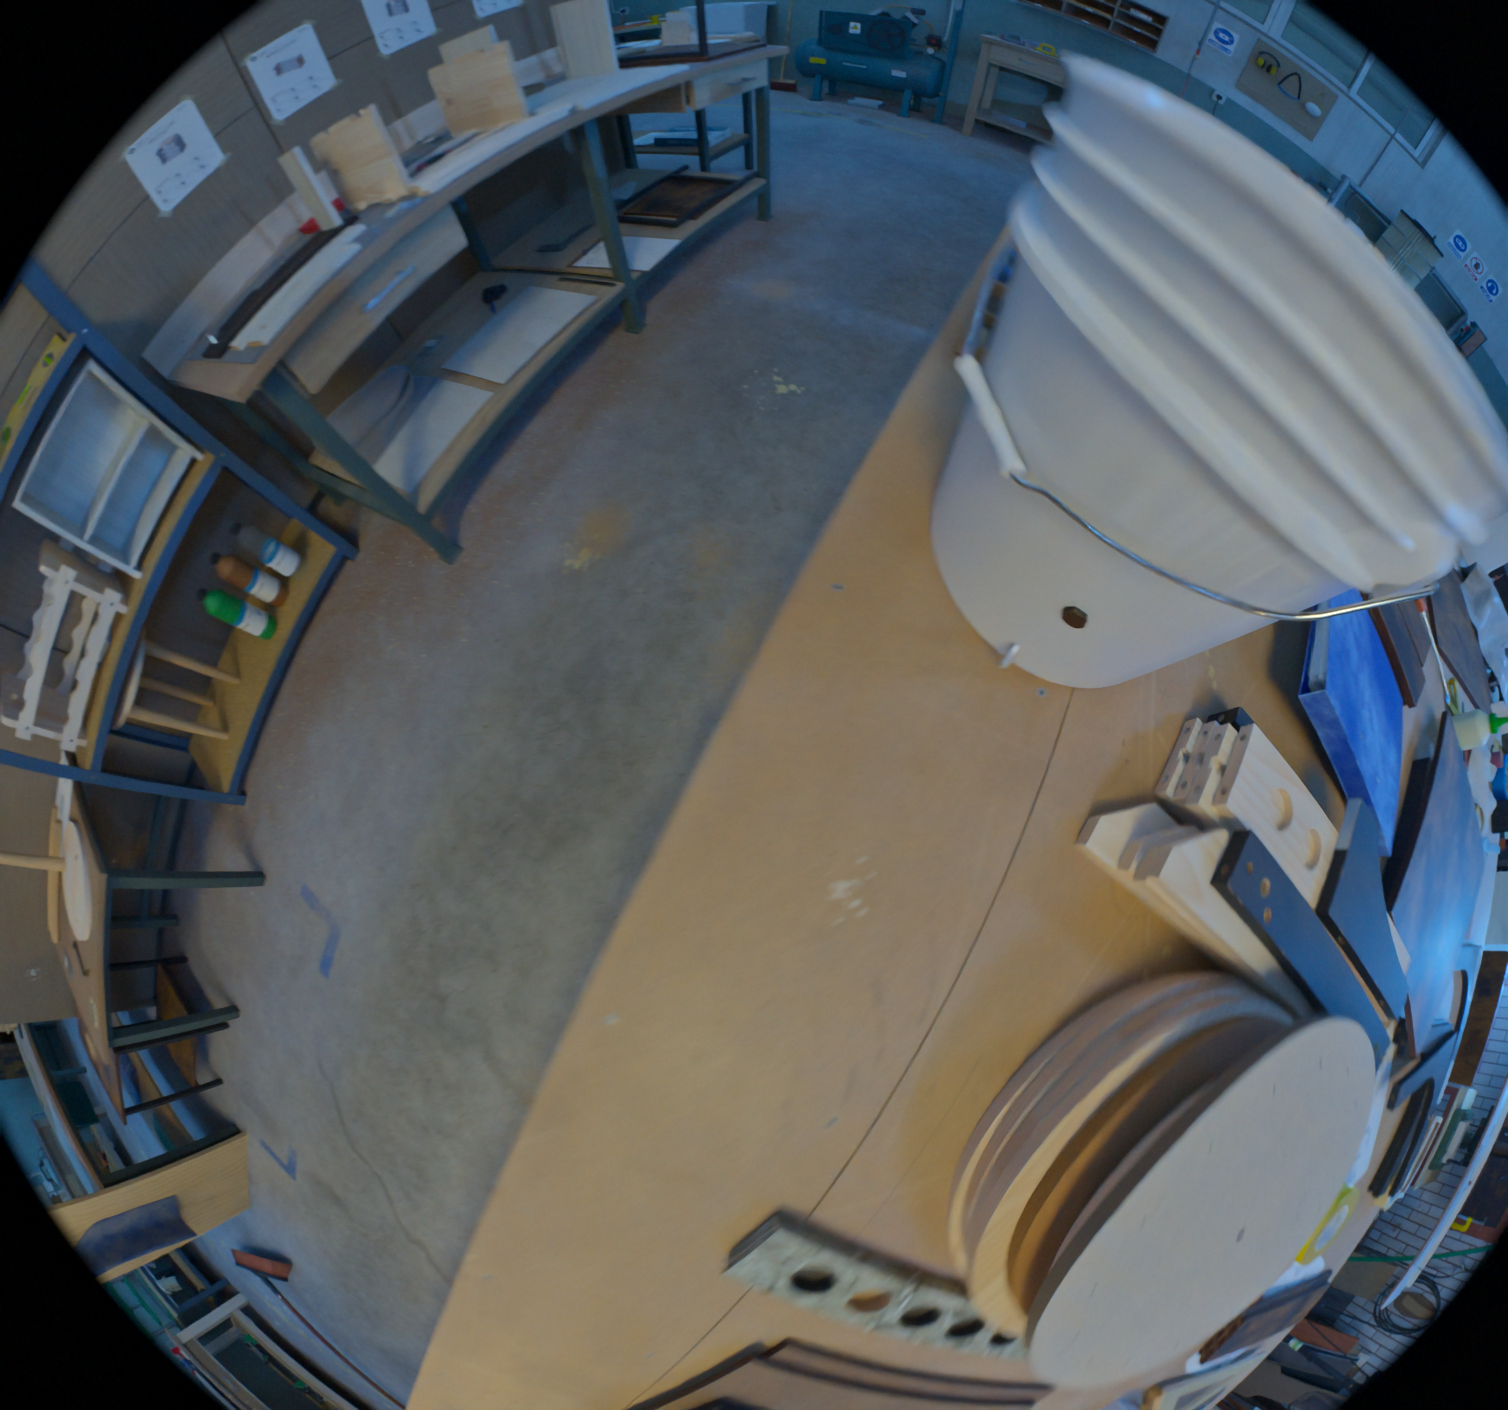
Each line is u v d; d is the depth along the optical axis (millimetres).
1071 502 226
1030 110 1731
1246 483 130
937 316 1405
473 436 1050
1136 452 171
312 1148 833
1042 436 218
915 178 1683
